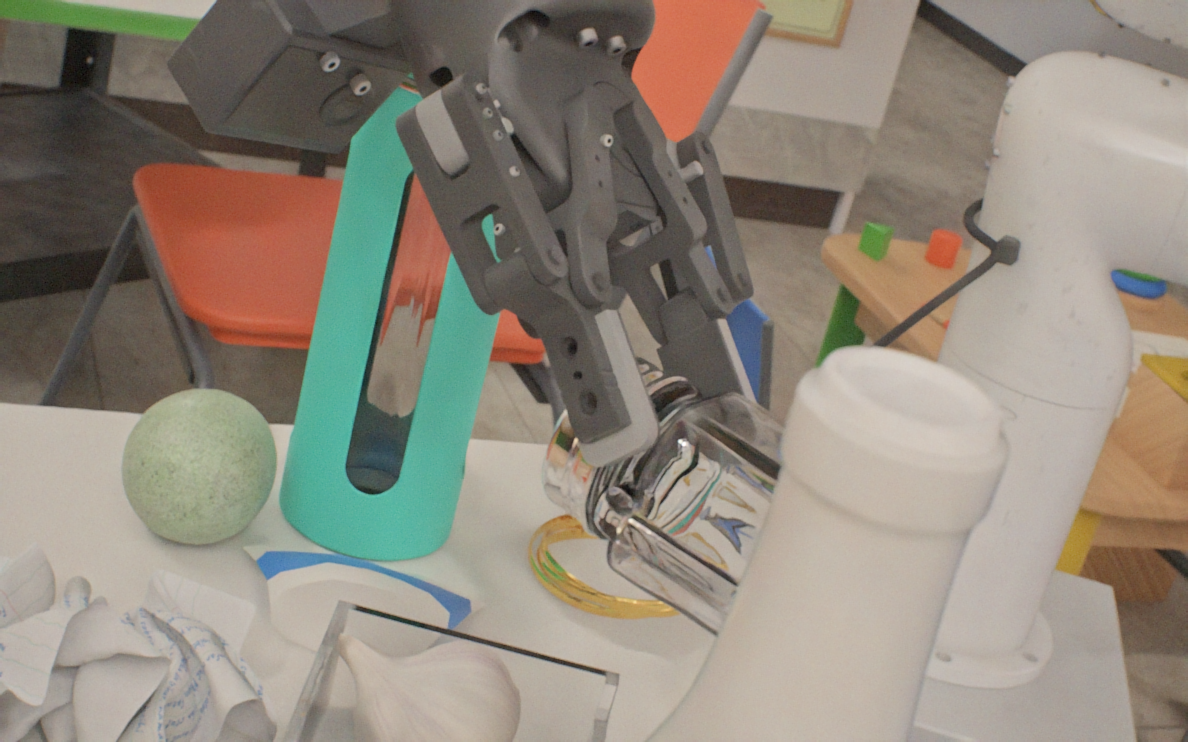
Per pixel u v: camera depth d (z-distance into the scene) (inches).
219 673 23.45
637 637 29.87
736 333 72.45
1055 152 33.88
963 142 189.02
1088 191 33.89
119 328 103.10
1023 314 35.15
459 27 20.75
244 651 26.81
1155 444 69.44
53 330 100.86
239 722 25.05
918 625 11.43
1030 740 36.20
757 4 68.46
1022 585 37.40
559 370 19.86
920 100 201.06
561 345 19.92
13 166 99.97
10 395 93.14
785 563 11.43
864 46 142.20
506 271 19.38
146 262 74.83
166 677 23.25
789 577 11.41
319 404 29.22
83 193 98.95
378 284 28.04
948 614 37.54
